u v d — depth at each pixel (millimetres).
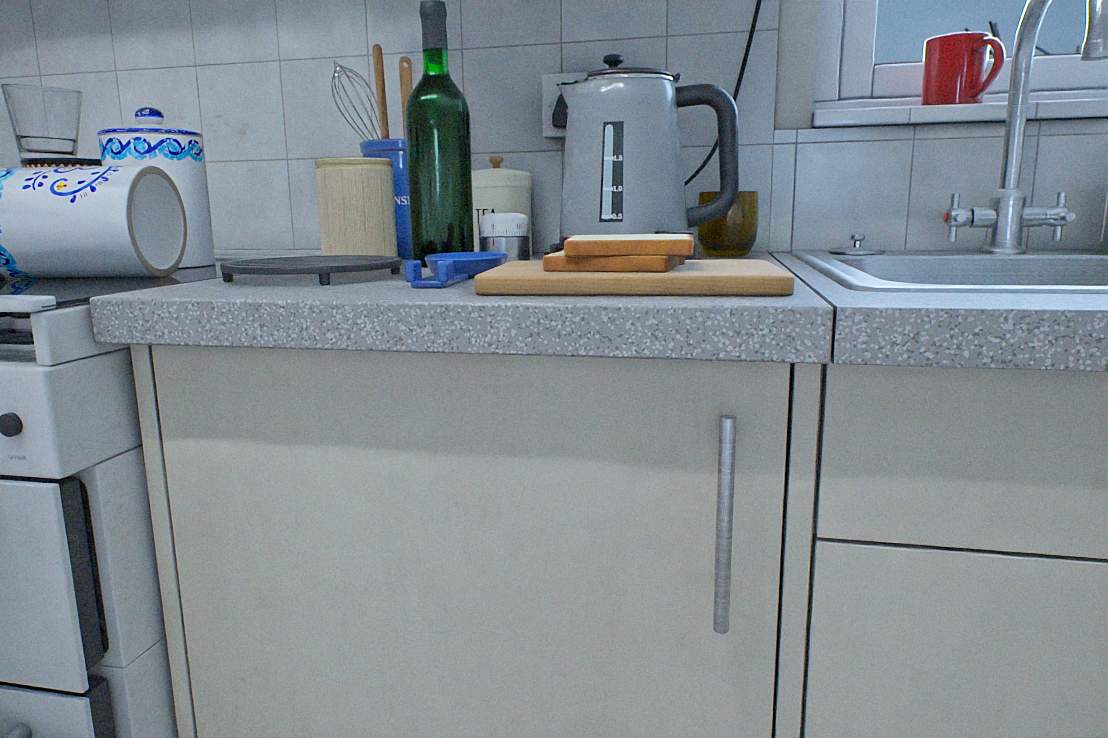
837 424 558
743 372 566
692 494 593
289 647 706
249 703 729
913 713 588
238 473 681
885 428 551
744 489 583
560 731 660
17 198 771
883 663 586
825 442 563
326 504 667
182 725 753
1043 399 525
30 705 669
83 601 665
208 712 743
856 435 557
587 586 628
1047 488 535
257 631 710
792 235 1062
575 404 599
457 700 677
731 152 881
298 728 722
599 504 611
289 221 1225
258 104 1197
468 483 633
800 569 586
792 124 1042
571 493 615
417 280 661
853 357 510
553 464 613
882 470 558
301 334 595
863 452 558
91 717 662
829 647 593
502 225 887
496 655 659
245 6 1171
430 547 653
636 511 606
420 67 1130
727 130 877
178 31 1203
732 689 617
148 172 803
